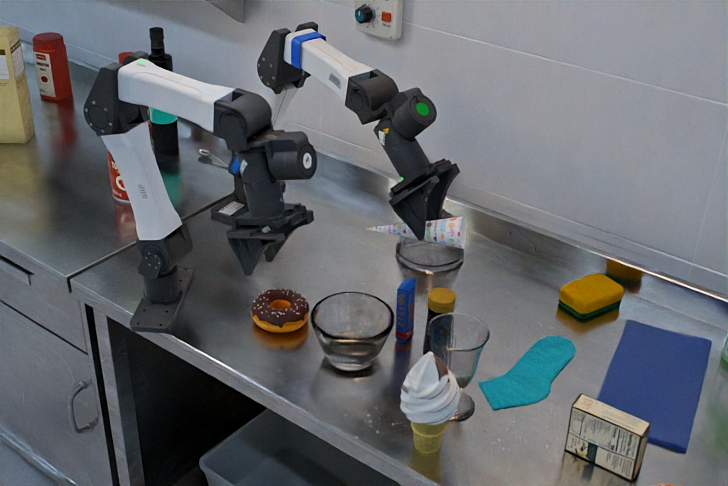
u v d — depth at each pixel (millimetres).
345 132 2093
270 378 1475
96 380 1871
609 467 1316
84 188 2017
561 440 1372
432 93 1898
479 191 1925
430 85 1893
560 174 1786
